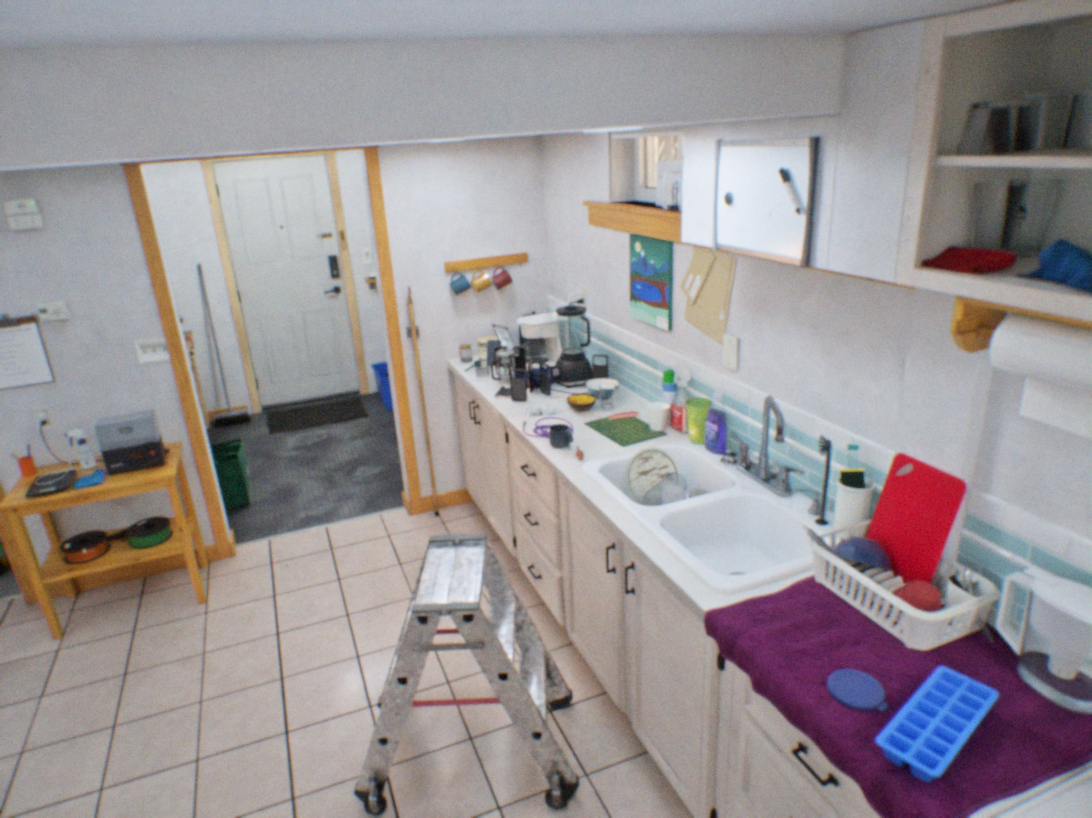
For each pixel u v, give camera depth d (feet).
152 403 11.591
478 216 12.551
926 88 4.304
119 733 9.020
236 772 8.343
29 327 10.620
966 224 4.776
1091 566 4.921
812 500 7.398
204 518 12.483
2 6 2.380
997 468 5.495
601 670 8.775
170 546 11.261
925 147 4.383
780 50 4.634
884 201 4.738
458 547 8.043
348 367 20.403
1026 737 4.514
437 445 13.650
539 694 7.924
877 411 6.514
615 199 10.612
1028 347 4.128
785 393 7.662
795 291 7.235
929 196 4.479
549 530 9.682
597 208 10.837
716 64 4.506
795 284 7.217
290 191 18.403
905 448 6.087
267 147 3.749
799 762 5.201
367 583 11.803
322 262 19.253
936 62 4.212
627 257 10.374
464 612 6.915
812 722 4.787
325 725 8.946
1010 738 4.515
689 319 9.116
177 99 3.539
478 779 8.053
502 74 4.059
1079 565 5.006
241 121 3.669
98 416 11.362
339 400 20.432
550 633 10.340
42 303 10.535
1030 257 4.737
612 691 8.487
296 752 8.570
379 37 3.653
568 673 9.551
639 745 8.360
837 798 4.868
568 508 8.815
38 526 11.551
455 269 12.630
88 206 10.432
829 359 6.962
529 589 11.374
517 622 8.504
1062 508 5.075
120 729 9.083
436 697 9.284
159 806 7.962
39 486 10.384
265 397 19.830
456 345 13.155
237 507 14.624
